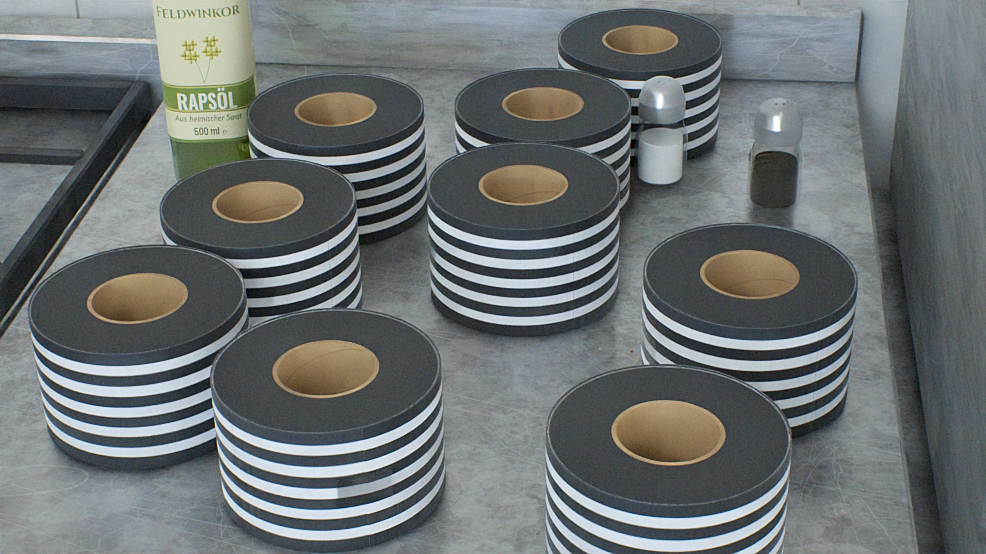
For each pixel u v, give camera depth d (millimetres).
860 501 946
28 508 953
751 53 1411
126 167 1309
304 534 910
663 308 981
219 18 1206
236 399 906
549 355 1076
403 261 1180
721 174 1282
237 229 1063
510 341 1091
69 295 998
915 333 1213
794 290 990
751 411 888
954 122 1071
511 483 965
